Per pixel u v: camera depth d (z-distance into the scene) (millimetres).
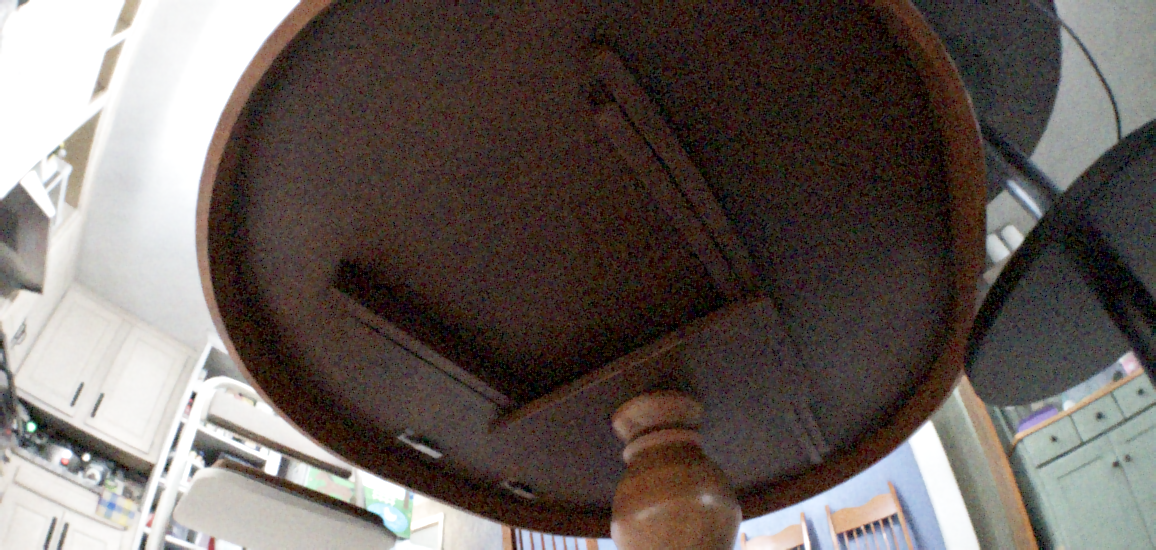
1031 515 1582
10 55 857
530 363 883
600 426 896
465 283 718
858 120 486
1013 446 1634
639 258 688
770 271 705
